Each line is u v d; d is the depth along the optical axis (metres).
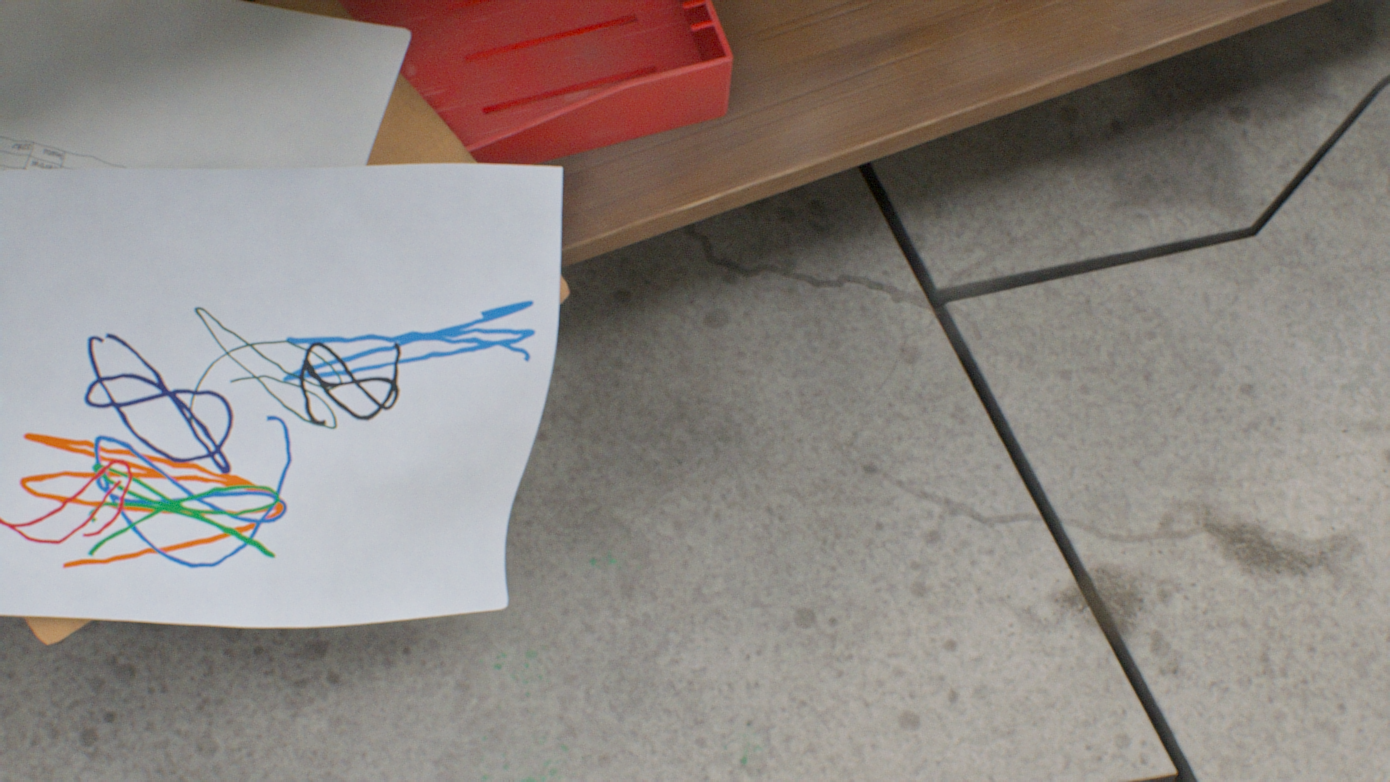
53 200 1.350
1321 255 1.627
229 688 1.488
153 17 1.402
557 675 1.498
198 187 1.353
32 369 1.312
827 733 1.490
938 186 1.637
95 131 1.368
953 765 1.486
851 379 1.581
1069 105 1.664
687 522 1.539
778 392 1.575
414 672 1.495
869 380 1.581
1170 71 1.677
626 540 1.533
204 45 1.393
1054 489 1.557
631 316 1.592
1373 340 1.605
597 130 1.369
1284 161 1.653
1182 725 1.501
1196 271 1.619
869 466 1.558
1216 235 1.633
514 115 1.386
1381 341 1.605
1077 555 1.542
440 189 1.344
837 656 1.509
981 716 1.498
